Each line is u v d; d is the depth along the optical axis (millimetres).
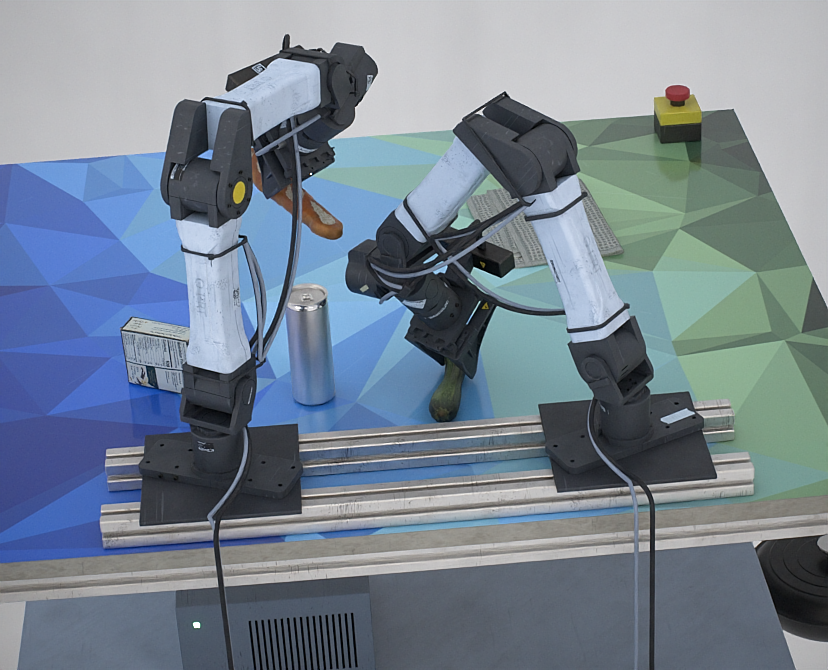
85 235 3422
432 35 3753
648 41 3783
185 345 2946
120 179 3592
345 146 3663
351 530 2694
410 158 3612
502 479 2707
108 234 3421
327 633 3446
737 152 3577
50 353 3105
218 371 2655
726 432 2823
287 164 2862
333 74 2734
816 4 3770
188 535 2678
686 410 2795
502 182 2650
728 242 3307
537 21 3753
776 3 3765
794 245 3289
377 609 3672
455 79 3793
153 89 3766
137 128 3797
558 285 2694
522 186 2634
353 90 2818
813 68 3824
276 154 2869
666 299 3163
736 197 3436
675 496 2710
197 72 3757
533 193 2645
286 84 2668
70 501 2774
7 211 3508
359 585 3435
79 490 2796
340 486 2708
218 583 2628
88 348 3113
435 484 2703
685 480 2681
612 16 3757
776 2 3764
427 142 3663
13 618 4067
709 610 3627
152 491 2704
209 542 2684
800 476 2752
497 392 2962
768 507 2714
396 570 2724
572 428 2790
